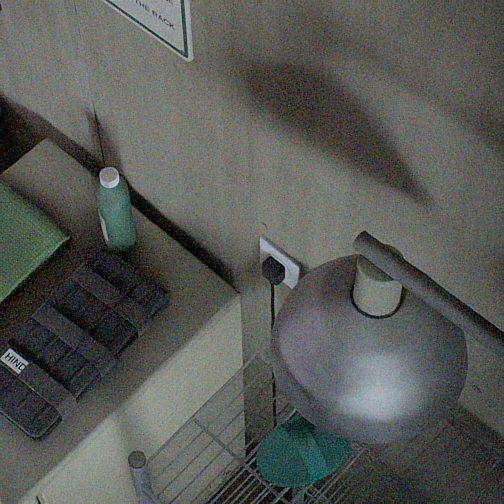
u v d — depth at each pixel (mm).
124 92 2012
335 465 1757
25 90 2367
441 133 1404
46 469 1952
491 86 1281
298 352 1316
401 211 1585
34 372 1994
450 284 1612
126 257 2166
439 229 1543
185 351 2068
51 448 1971
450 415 1806
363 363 1264
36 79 2282
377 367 1263
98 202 2057
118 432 2065
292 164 1729
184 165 2020
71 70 2124
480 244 1494
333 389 1290
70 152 2402
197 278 2130
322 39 1464
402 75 1388
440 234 1549
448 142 1405
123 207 2051
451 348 1302
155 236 2187
